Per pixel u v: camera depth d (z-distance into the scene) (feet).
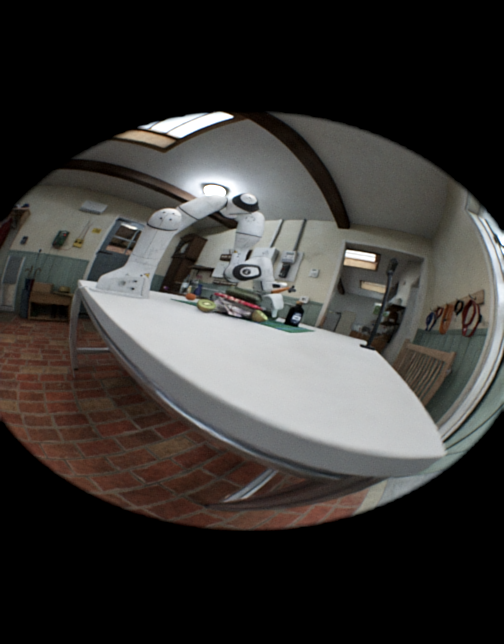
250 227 1.971
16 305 2.816
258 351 0.694
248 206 1.715
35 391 1.190
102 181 2.466
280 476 1.359
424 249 3.502
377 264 10.000
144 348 0.427
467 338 1.351
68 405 1.543
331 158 1.556
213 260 8.376
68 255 4.513
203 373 0.373
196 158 2.247
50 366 2.215
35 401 0.969
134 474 0.779
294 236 6.224
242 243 2.212
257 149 1.742
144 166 2.253
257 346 0.780
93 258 5.684
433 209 1.620
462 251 1.391
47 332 3.500
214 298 7.521
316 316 5.685
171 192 4.274
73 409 1.533
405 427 0.192
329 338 2.042
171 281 8.619
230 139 1.221
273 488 1.027
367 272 12.616
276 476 1.360
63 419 1.131
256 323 1.830
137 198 4.980
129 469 0.851
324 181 2.588
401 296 8.563
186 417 0.380
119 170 1.912
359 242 4.834
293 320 2.417
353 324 22.683
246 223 1.962
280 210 5.611
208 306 1.745
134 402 2.646
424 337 3.532
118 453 1.111
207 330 0.878
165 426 2.255
